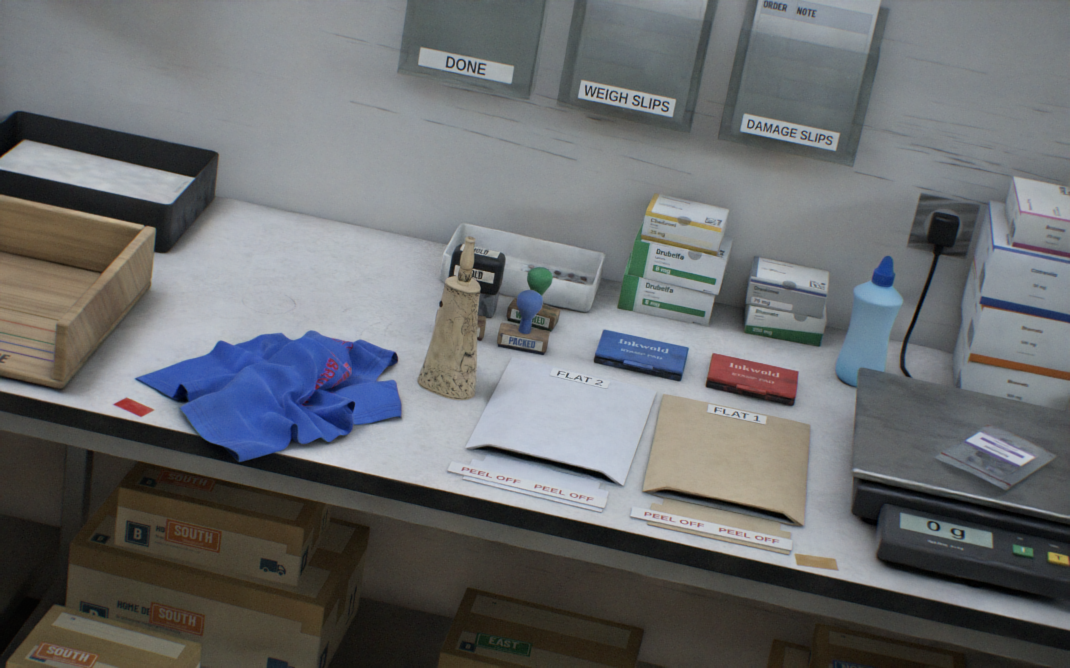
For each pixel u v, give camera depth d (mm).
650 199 2804
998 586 2277
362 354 2483
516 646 2817
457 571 3093
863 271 2795
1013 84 2658
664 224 2720
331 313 2625
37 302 2496
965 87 2670
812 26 2658
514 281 2738
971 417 2486
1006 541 2286
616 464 2368
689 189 2789
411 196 2861
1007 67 2650
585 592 3071
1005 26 2629
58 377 2330
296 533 2739
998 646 2279
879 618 2289
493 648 2804
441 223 2870
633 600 3063
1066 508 2317
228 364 2450
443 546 3080
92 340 2406
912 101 2689
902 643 2823
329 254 2784
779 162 2753
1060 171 2694
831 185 2754
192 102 2858
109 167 2838
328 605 2761
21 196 2702
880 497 2325
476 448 2369
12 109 2908
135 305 2561
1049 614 2241
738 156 2759
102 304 2413
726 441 2447
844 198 2758
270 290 2658
